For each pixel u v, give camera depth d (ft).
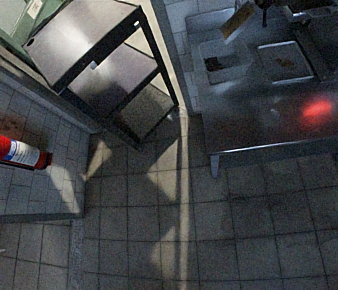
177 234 4.278
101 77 3.831
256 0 1.353
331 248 3.265
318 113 1.710
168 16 2.352
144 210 4.718
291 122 1.762
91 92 3.743
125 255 4.402
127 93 3.428
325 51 1.790
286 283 3.280
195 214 4.343
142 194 4.894
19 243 5.409
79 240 4.881
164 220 4.487
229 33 1.717
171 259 4.092
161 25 2.476
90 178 5.528
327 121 1.656
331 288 3.016
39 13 3.789
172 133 5.306
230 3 2.181
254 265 3.580
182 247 4.134
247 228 3.903
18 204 3.244
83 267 4.557
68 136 5.059
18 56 3.613
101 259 4.518
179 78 3.695
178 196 4.619
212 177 4.385
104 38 2.275
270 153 3.755
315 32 1.881
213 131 1.969
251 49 2.225
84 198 5.333
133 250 4.401
